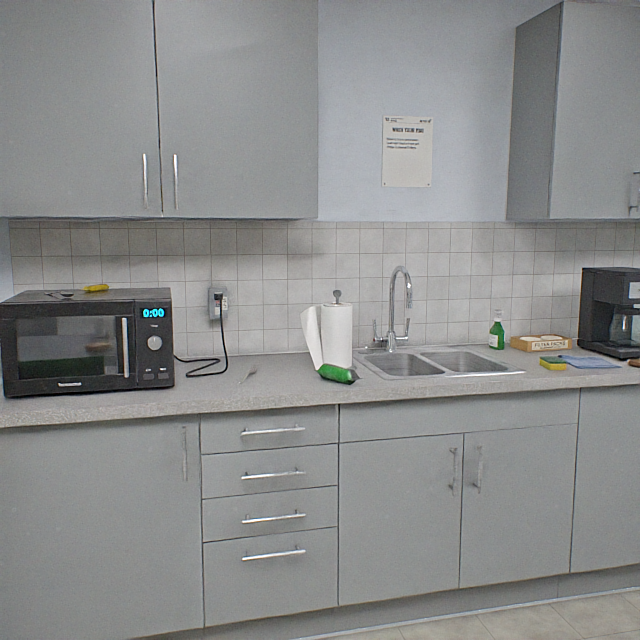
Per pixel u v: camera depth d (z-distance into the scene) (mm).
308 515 2069
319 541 2092
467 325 2742
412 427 2113
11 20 1878
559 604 2422
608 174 2434
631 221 2862
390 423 2092
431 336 2709
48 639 1921
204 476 1964
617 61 2372
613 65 2370
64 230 2294
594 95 2370
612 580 2492
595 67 2354
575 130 2373
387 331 2600
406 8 2485
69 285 2325
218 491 1982
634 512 2388
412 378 2144
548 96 2387
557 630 2270
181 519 1966
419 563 2197
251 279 2484
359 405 2055
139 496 1924
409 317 2671
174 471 1939
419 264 2646
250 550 2037
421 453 2136
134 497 1921
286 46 2075
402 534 2164
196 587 2011
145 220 2355
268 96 2085
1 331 1849
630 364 2343
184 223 2391
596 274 2562
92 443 1867
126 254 2357
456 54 2561
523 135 2556
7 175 1934
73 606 1925
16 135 1924
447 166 2622
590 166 2410
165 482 1937
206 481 1968
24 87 1910
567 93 2342
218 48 2026
